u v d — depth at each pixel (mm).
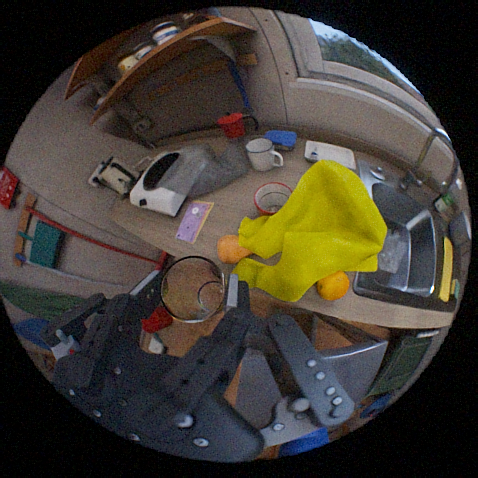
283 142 385
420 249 211
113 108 373
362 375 111
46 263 337
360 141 300
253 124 483
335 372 151
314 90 234
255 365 219
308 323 885
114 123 523
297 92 271
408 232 296
